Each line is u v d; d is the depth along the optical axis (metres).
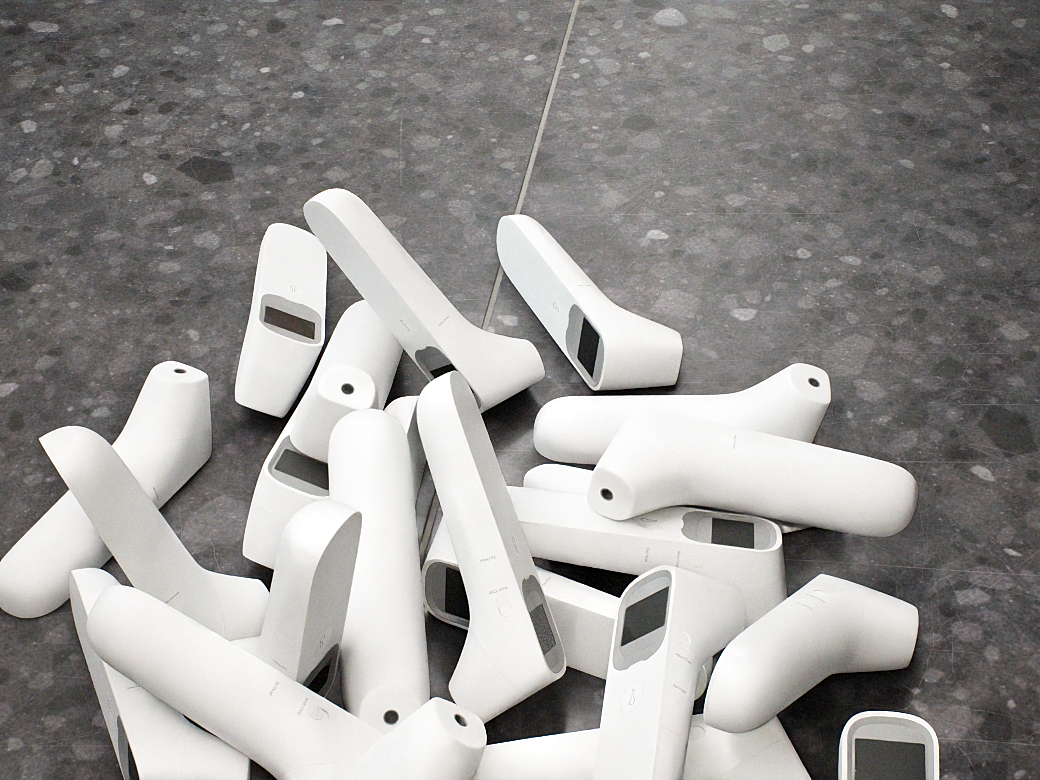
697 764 0.685
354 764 0.684
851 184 1.032
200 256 0.994
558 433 0.853
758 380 0.903
